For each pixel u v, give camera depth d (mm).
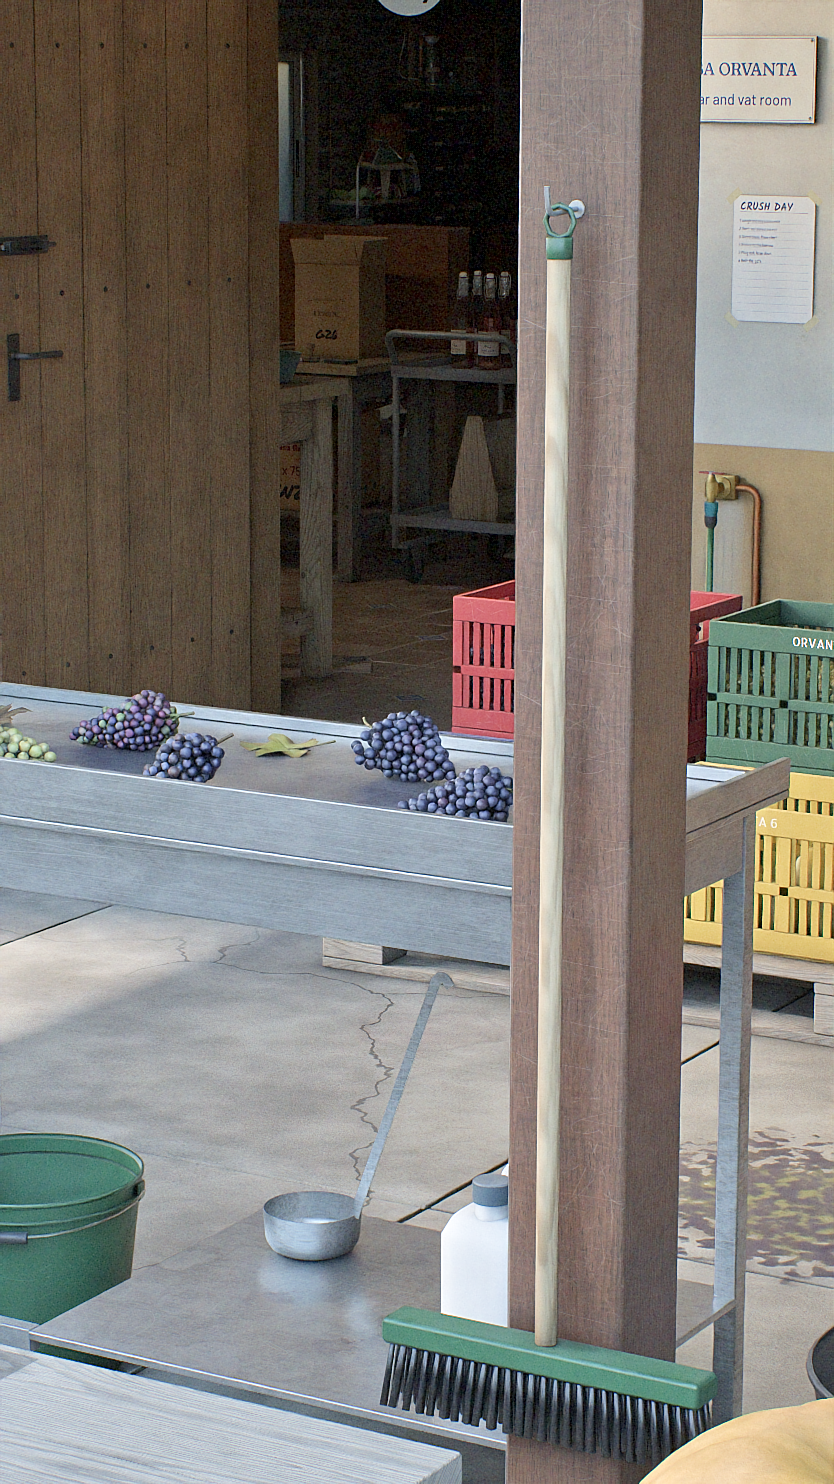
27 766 4168
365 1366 4236
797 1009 6588
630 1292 3639
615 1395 3582
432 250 12088
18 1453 2627
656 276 3446
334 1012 6553
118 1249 4715
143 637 8829
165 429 8799
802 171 8169
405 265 12153
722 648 6792
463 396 18022
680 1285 4518
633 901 3548
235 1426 2680
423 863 3905
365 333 11851
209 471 8956
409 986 6736
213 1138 5797
